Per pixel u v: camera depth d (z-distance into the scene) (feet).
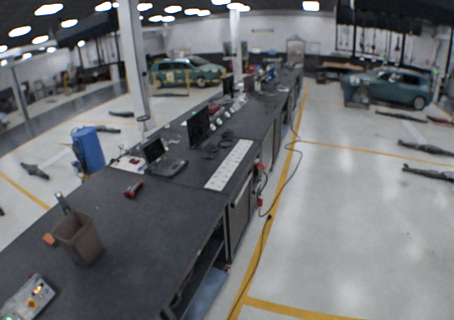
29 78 46.833
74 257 3.782
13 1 8.540
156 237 4.717
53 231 3.624
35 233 4.681
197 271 5.578
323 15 31.669
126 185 6.501
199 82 32.418
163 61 32.970
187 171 6.982
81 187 6.510
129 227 4.990
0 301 2.845
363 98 21.739
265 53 39.434
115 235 4.762
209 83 31.923
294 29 35.032
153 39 64.423
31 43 25.027
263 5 30.143
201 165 7.239
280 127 13.621
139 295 3.477
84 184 6.653
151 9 26.084
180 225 5.019
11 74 26.574
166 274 3.891
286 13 33.988
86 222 3.836
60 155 16.522
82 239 3.726
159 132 9.935
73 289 3.443
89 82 58.493
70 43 17.797
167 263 4.114
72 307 3.105
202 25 40.791
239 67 38.294
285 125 16.396
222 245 6.652
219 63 43.912
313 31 33.898
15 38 17.884
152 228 4.957
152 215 5.338
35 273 3.626
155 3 22.561
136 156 8.086
